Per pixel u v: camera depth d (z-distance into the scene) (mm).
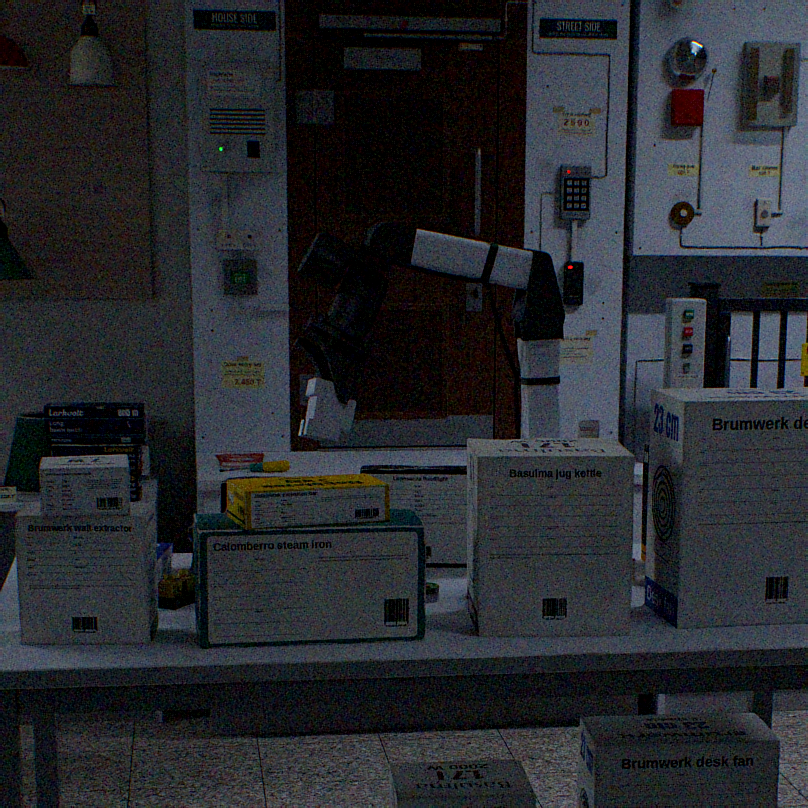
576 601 2399
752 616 2475
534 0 4652
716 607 2461
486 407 4871
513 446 2433
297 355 4762
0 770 2265
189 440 4937
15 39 4623
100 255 4776
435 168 4705
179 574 2581
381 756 4412
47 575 2316
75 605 2327
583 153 4759
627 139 4883
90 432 4480
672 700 4771
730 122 4820
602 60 4712
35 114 4672
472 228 4756
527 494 2360
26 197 4714
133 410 4480
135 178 4746
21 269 4602
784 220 4903
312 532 2317
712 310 4795
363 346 2669
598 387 4907
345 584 2340
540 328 2742
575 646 2359
